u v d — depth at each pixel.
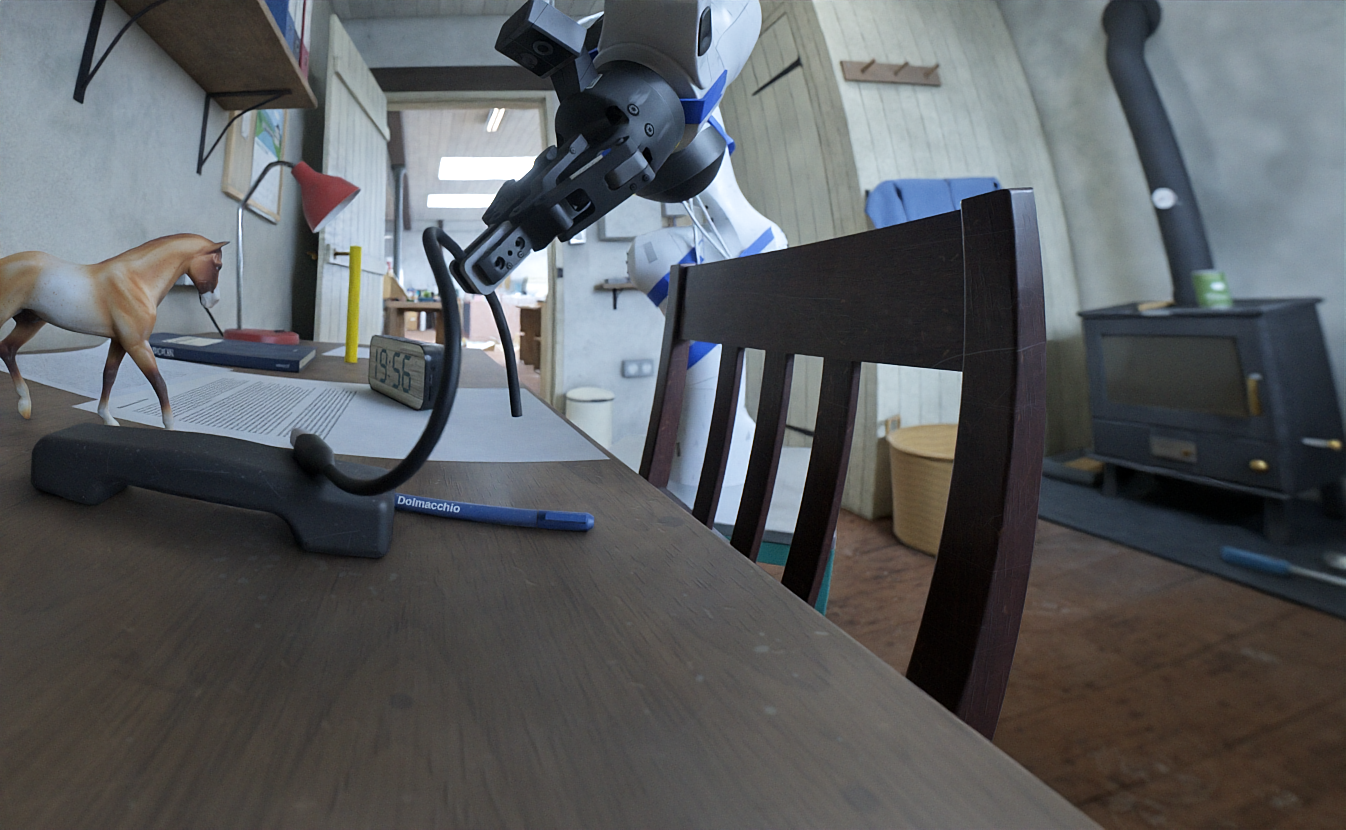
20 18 0.611
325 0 2.859
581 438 0.334
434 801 0.058
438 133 6.533
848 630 0.552
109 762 0.063
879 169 1.228
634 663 0.092
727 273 0.382
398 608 0.137
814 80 1.479
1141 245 0.606
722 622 0.098
